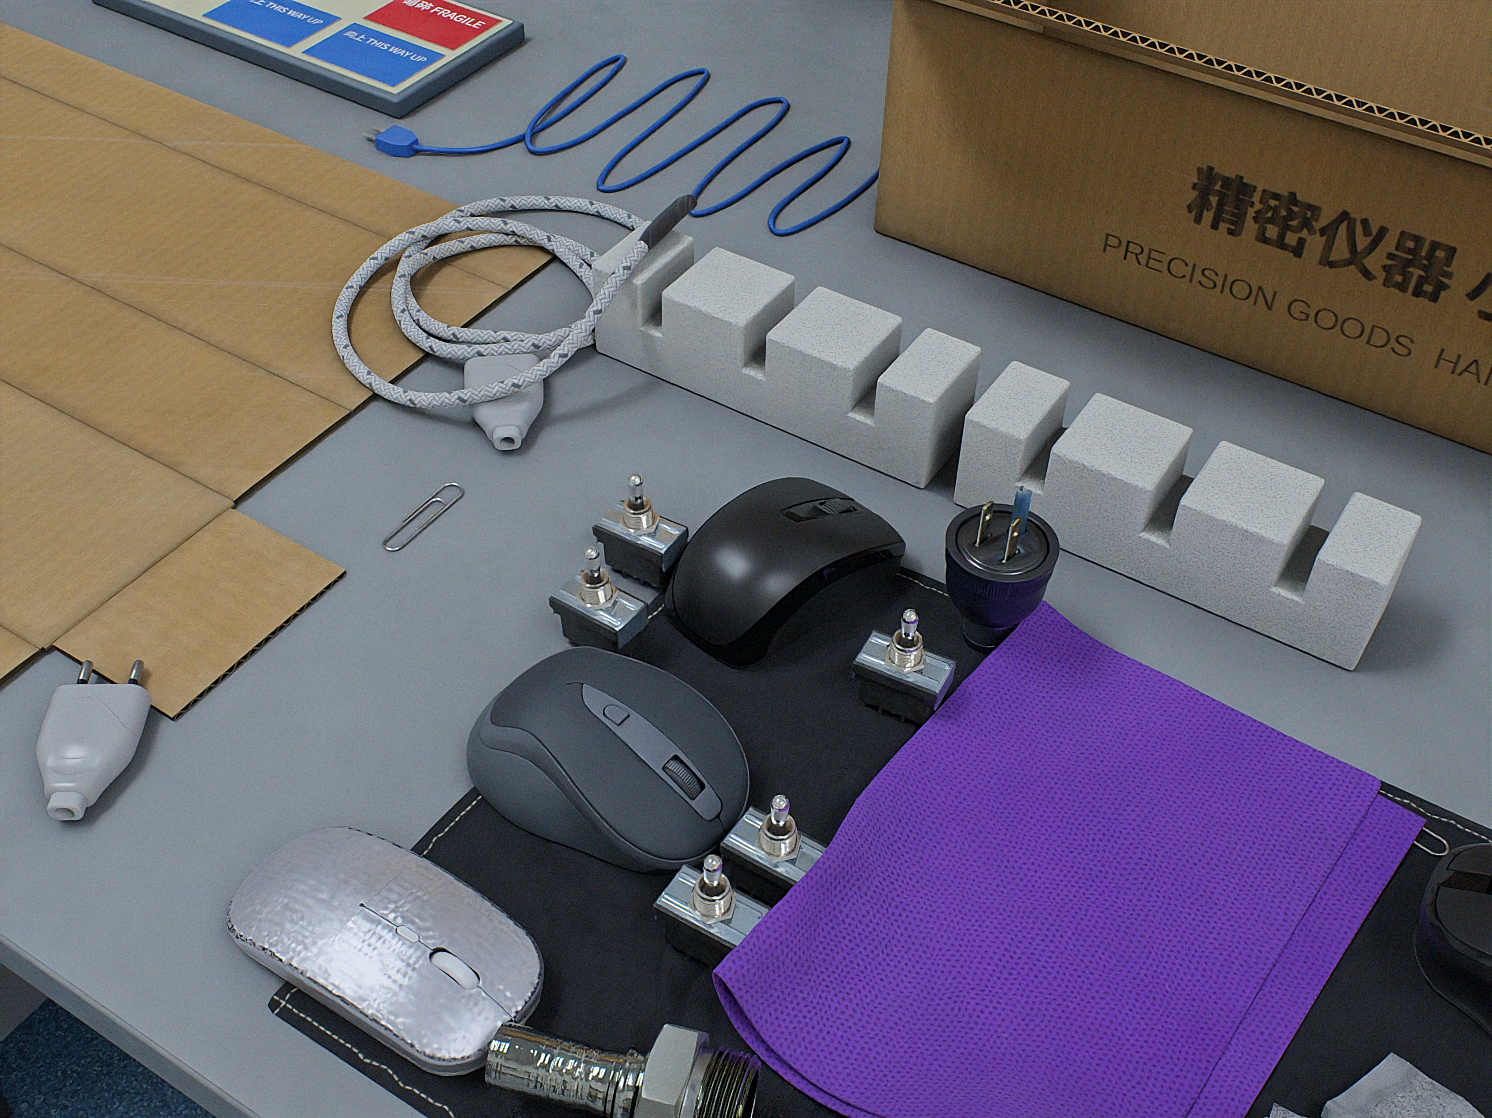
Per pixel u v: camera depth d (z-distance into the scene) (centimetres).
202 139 91.1
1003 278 83.7
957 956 55.0
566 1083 48.9
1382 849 58.6
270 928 53.7
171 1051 52.5
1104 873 57.5
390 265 82.9
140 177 88.2
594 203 86.6
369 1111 51.2
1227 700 63.9
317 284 81.6
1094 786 60.3
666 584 67.8
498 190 88.6
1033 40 74.8
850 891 55.1
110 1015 53.5
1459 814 60.2
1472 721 63.4
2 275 81.6
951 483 72.5
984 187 80.9
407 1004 51.4
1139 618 66.9
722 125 93.4
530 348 76.3
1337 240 72.3
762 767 60.9
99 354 77.2
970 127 79.4
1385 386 75.3
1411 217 69.9
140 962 54.8
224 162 89.5
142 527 69.0
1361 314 73.8
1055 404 69.0
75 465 71.7
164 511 69.7
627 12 103.5
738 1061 48.6
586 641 64.2
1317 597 63.7
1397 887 57.7
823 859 54.5
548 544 69.3
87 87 94.9
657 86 96.3
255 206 86.4
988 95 77.8
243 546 68.3
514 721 57.6
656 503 71.2
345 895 53.9
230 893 56.8
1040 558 61.7
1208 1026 53.4
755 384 73.9
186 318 79.4
